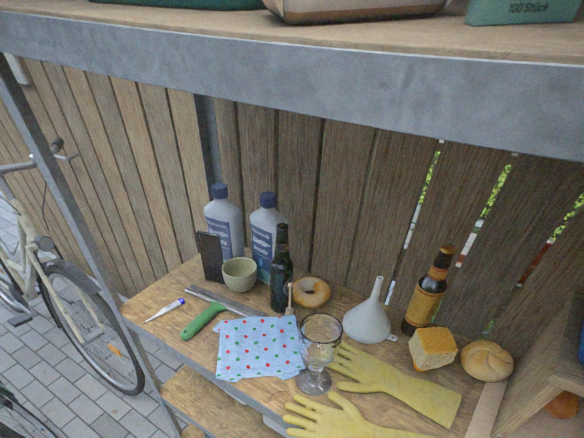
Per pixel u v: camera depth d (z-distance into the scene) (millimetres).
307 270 1052
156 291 940
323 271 1015
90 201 1616
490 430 647
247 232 1103
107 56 359
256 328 825
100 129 1221
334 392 696
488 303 775
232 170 976
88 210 1687
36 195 1966
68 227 1992
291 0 262
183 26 290
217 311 866
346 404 675
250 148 892
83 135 1309
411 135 656
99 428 1622
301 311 876
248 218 1060
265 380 735
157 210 1326
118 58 352
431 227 743
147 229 1465
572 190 572
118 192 1416
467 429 651
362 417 656
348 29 260
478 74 200
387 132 677
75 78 1131
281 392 714
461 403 689
